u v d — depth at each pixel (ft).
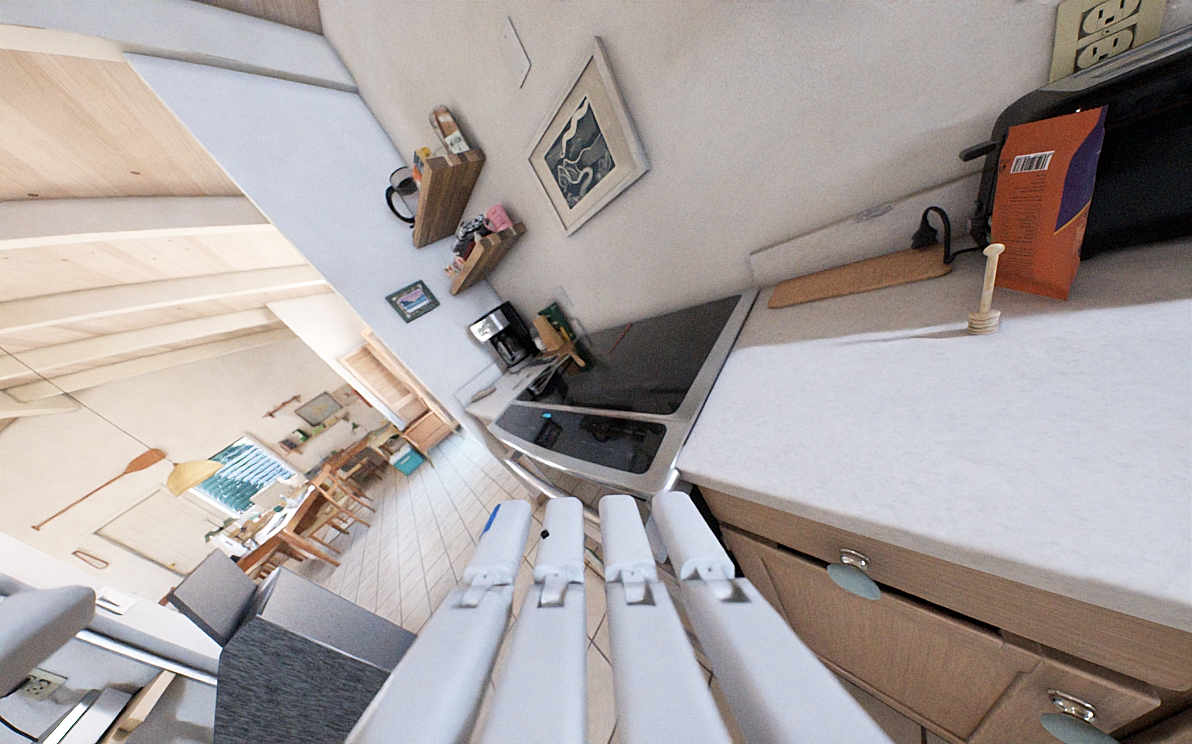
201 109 2.856
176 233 4.920
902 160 1.393
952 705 1.239
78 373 9.580
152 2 2.511
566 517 0.265
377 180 3.994
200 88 2.845
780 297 1.869
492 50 2.299
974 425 0.747
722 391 1.447
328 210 3.616
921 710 1.488
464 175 3.205
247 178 3.108
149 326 8.673
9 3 1.952
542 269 3.873
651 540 1.412
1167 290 0.731
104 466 10.959
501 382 4.757
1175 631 0.481
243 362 13.881
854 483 0.797
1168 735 0.634
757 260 2.077
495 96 2.570
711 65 1.591
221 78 2.950
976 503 0.627
